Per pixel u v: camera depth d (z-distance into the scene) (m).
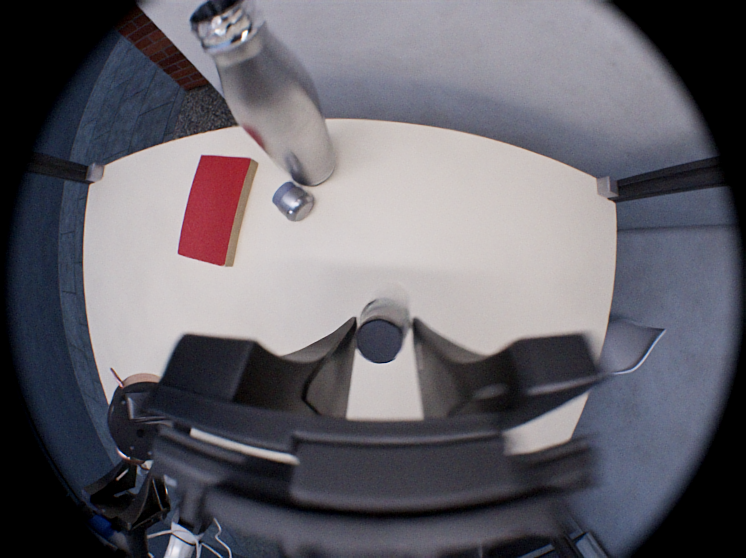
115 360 0.361
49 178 0.945
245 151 0.325
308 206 0.315
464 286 0.363
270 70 0.107
